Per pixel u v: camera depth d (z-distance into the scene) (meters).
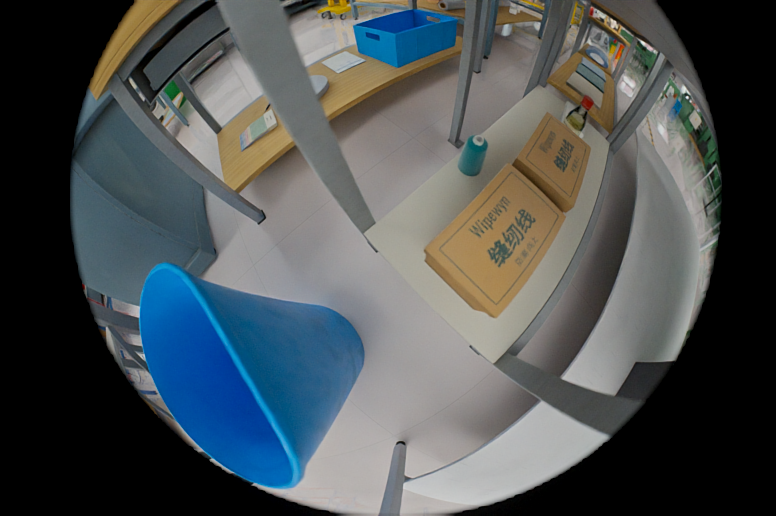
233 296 0.202
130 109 0.128
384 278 0.601
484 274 0.284
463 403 0.382
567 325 0.443
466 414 0.356
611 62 1.150
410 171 0.759
